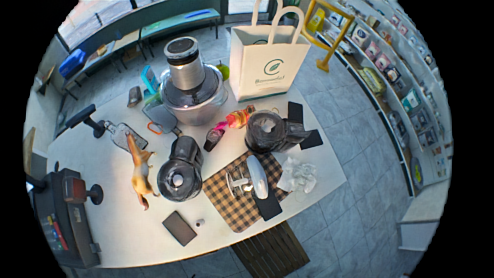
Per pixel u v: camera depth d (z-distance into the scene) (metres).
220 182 0.487
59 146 0.462
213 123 0.554
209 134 0.479
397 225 1.225
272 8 2.148
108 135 0.510
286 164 0.519
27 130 0.616
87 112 0.398
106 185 0.444
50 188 0.241
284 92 0.607
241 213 0.458
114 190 0.443
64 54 0.992
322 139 0.564
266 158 0.522
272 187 0.491
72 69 1.130
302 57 0.419
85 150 0.477
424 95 0.886
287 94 0.623
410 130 1.473
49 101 1.140
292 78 0.523
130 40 1.443
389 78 1.407
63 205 0.278
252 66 0.414
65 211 0.277
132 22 1.460
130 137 0.364
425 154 1.204
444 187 0.679
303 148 0.534
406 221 1.075
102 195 0.423
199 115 0.464
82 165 0.453
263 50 0.362
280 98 0.613
